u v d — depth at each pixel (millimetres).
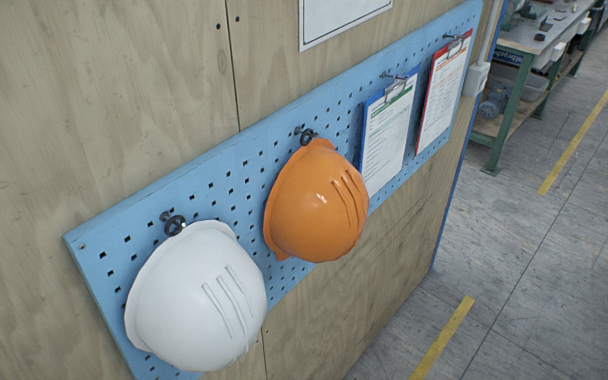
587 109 3734
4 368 586
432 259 2369
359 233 888
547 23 2741
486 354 2070
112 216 593
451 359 2050
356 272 1512
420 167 1566
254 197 825
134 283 648
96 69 510
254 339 730
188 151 676
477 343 2112
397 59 1034
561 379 1983
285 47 746
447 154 1757
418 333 2149
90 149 548
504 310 2250
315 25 778
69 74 489
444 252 2536
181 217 654
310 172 817
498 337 2136
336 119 935
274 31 710
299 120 832
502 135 2894
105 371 741
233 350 685
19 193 502
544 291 2339
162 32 556
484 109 3068
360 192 842
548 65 3693
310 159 834
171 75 593
